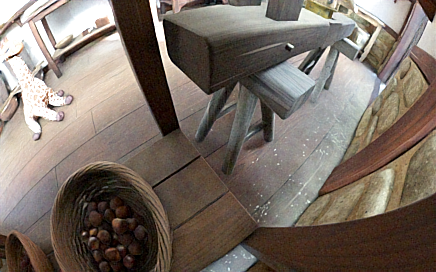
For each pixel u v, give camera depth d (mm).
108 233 226
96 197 300
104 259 216
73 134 658
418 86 190
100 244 218
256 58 226
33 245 156
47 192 477
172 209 318
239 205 328
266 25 192
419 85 185
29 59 691
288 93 265
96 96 802
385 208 155
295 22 222
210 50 165
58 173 538
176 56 249
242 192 554
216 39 162
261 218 505
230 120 717
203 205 326
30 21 384
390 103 377
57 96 730
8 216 307
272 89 289
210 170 368
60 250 165
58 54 868
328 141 674
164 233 210
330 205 383
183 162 376
